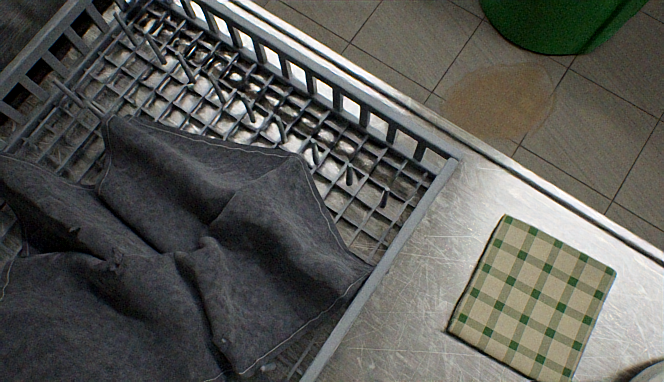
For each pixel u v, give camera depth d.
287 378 0.624
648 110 1.634
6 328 0.566
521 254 0.660
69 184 0.671
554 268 0.653
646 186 1.572
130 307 0.589
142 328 0.594
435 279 0.663
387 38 1.716
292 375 0.637
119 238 0.616
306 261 0.583
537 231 0.664
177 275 0.595
